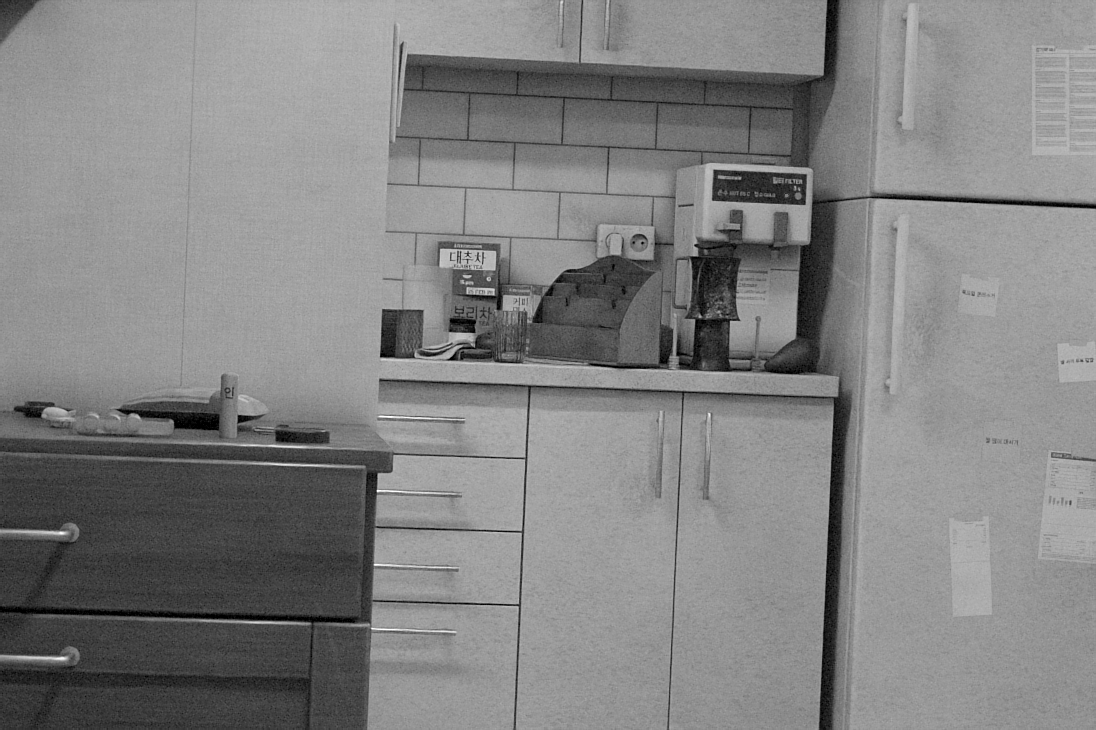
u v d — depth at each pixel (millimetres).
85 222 2892
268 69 2907
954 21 5614
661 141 6253
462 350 5670
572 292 5942
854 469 5690
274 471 2516
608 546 5705
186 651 2512
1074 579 5675
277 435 2567
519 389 5675
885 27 5601
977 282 5635
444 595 5671
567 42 5908
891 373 5566
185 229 2903
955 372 5636
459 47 5884
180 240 2903
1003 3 5624
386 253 6194
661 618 5721
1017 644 5666
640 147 6248
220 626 2515
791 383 5702
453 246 6127
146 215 2898
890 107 5605
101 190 2892
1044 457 5661
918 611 5642
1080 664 5682
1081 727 5686
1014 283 5643
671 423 5711
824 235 6054
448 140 6201
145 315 2901
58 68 2884
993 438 5648
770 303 5989
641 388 5670
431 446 5660
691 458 5718
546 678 5699
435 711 5676
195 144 2901
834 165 5985
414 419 5610
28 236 2886
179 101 2898
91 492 2499
